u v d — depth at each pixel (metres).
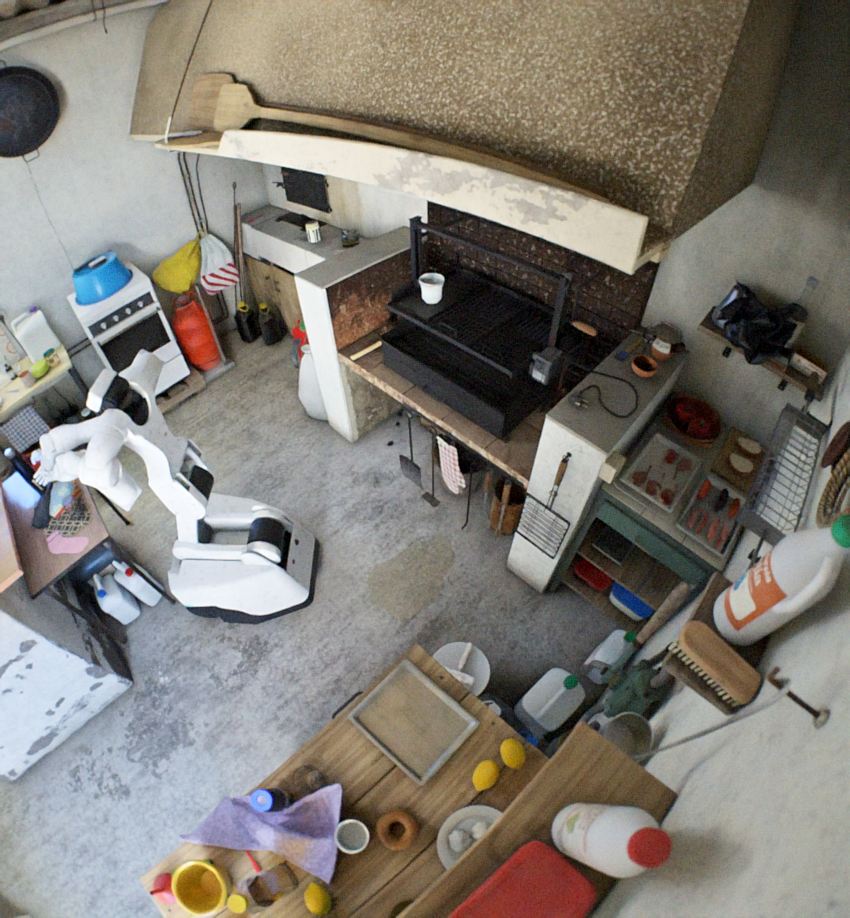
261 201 3.145
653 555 1.399
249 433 2.876
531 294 1.987
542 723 1.566
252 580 1.846
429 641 2.022
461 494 2.509
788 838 0.258
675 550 1.356
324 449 2.766
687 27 0.502
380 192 2.329
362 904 0.791
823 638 0.454
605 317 1.781
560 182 0.707
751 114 0.714
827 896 0.169
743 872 0.273
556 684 1.629
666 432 1.531
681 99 0.565
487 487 1.896
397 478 2.612
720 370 1.561
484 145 0.834
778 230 1.097
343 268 2.059
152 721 1.758
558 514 1.631
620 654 1.706
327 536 2.388
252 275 3.403
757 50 0.549
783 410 0.990
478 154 0.791
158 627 2.059
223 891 0.710
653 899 0.356
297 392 3.101
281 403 3.039
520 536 1.968
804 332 1.215
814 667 0.431
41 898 1.135
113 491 1.222
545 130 0.742
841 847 0.194
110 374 1.243
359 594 2.179
